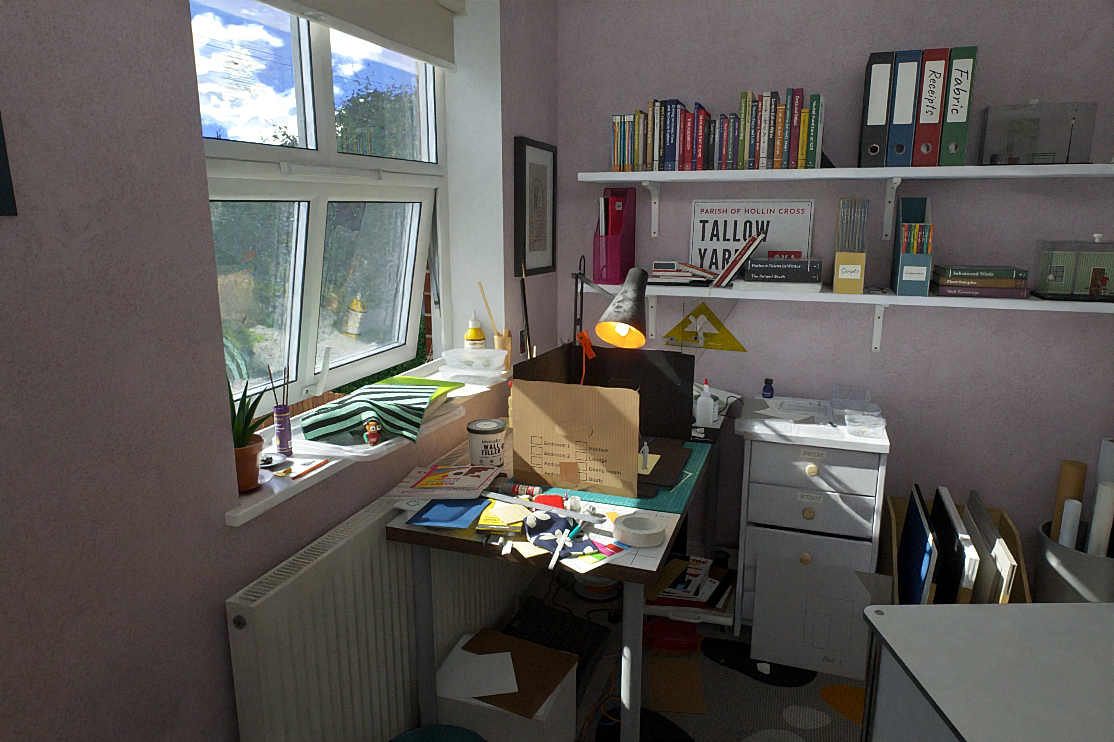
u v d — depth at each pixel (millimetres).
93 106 1002
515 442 1807
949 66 2089
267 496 1354
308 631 1399
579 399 1725
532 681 1795
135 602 1123
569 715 1892
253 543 1360
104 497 1060
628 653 1488
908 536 2460
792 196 2523
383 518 1618
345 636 1510
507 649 1925
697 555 2894
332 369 2080
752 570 2341
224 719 1321
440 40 2168
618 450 1716
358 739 1594
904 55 2117
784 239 2540
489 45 2235
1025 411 2413
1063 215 2269
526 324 2286
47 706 1000
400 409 1704
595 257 2568
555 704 1746
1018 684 834
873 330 2505
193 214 1176
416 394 1794
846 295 2296
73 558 1021
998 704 800
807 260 2359
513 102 2349
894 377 2529
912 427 2542
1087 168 2019
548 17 2586
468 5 2232
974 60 2062
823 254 2527
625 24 2596
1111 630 939
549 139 2681
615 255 2664
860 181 2442
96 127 1009
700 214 2631
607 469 1736
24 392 941
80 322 1007
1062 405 2374
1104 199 2225
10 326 919
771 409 2467
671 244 2697
